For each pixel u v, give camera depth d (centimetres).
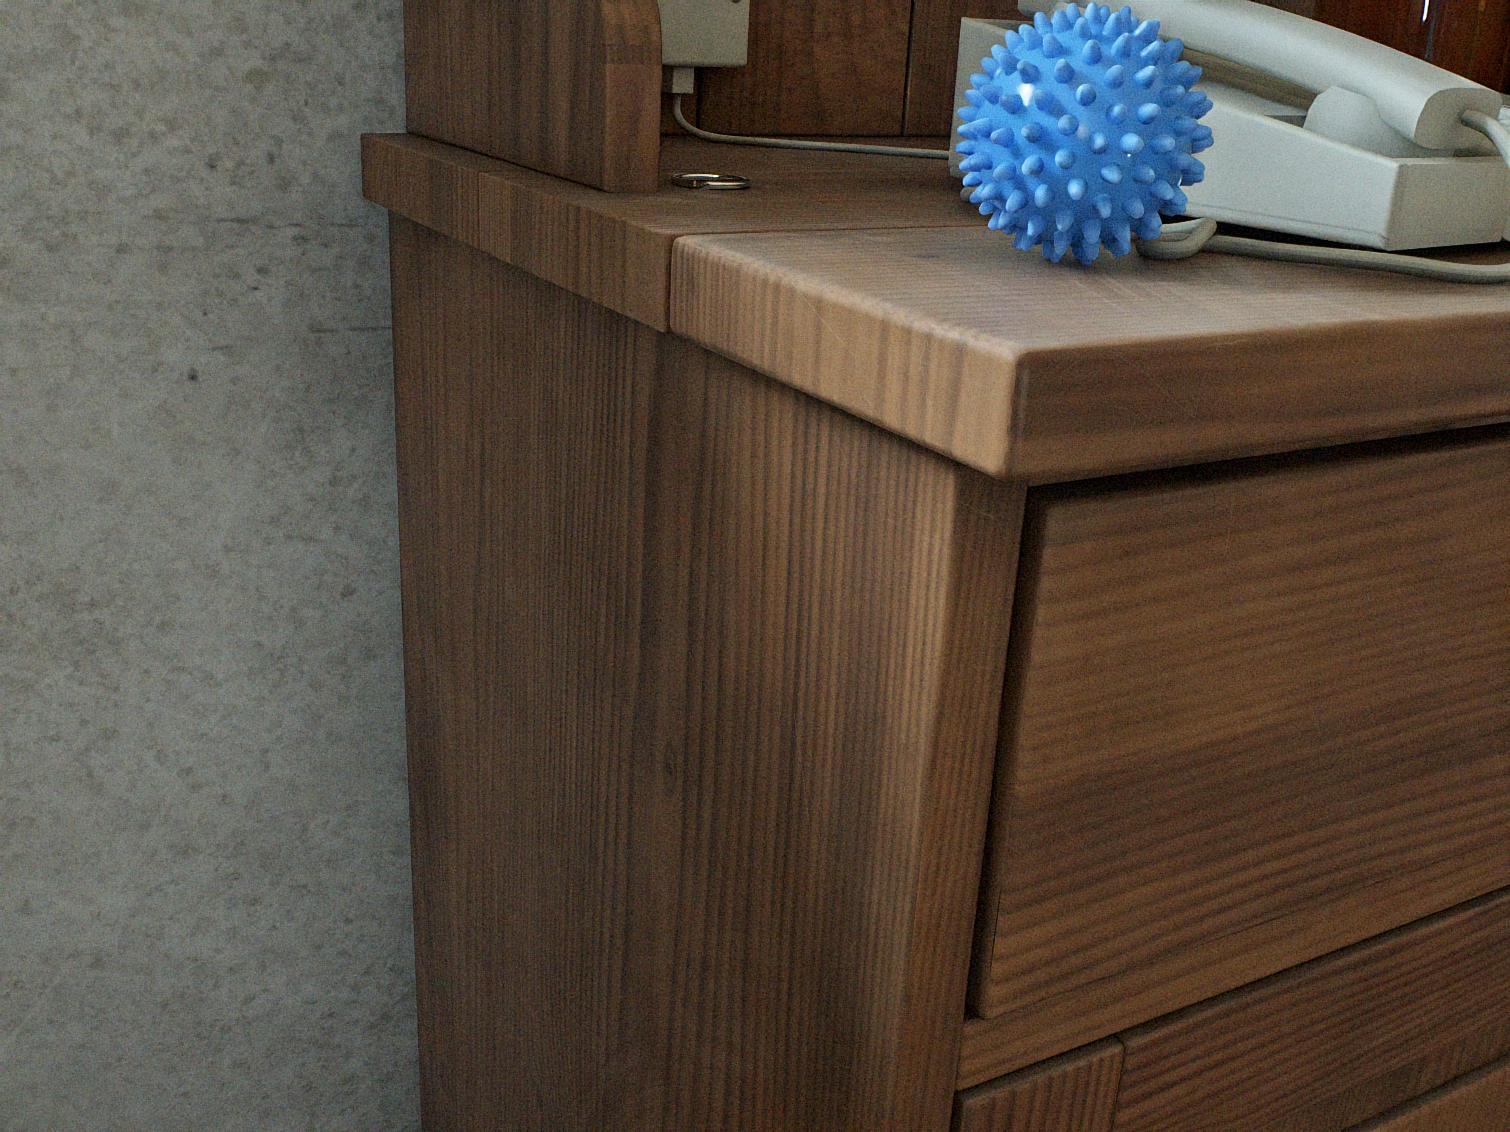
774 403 41.9
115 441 71.2
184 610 75.6
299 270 72.8
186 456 73.1
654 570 50.4
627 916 56.7
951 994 40.9
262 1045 86.2
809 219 48.0
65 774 75.3
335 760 82.5
